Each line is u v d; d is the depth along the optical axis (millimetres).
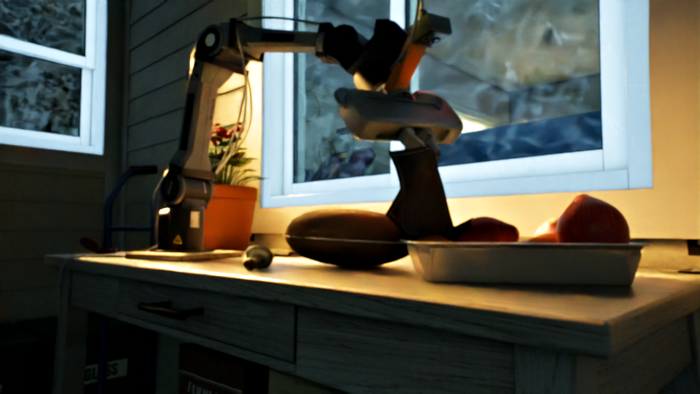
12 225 1878
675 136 717
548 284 487
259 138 1446
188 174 906
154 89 1969
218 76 925
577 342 301
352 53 737
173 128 1842
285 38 811
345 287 446
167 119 1886
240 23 851
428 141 675
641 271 661
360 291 429
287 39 809
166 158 1871
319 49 771
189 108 914
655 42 742
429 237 590
